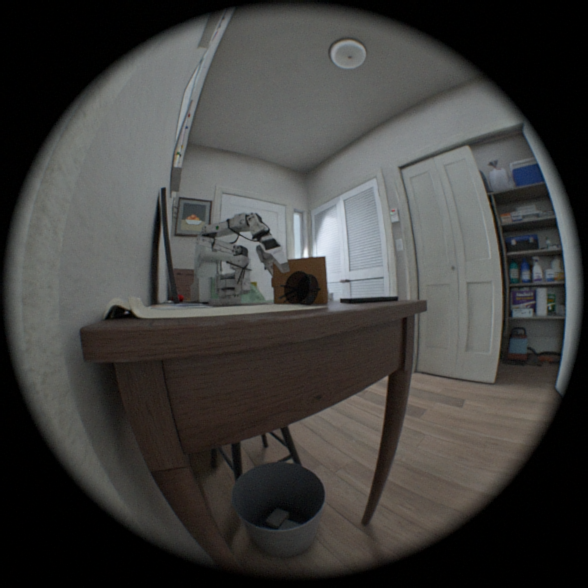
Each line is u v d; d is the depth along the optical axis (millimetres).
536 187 848
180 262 1888
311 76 1126
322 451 764
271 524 350
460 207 1196
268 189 2504
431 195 1404
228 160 2183
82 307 98
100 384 110
